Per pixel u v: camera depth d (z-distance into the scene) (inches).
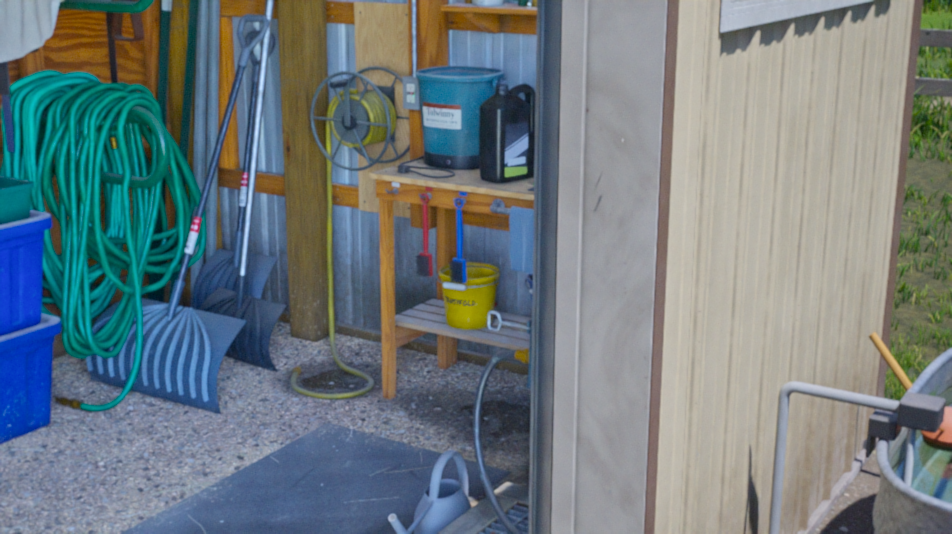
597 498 98.32
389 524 144.25
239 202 205.56
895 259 157.83
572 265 94.00
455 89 170.42
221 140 186.19
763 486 125.57
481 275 180.04
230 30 207.75
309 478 155.98
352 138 185.99
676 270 96.91
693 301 100.86
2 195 160.20
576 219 92.88
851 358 149.11
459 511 133.97
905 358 195.46
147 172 186.27
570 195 92.68
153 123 174.55
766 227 114.27
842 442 151.57
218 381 188.51
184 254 183.70
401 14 186.78
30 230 161.97
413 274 200.11
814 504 144.72
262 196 213.98
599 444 97.03
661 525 102.38
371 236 202.89
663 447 99.66
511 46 180.61
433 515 132.52
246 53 188.02
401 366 194.87
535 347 101.16
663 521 102.63
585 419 97.19
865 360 156.10
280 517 145.88
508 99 163.50
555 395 97.60
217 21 204.22
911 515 101.06
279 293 216.97
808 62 117.93
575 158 91.72
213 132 207.50
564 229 93.64
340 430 170.50
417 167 175.09
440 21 181.74
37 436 168.58
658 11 86.07
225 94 210.59
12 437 166.87
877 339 150.61
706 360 105.57
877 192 145.51
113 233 193.60
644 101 88.21
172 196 195.63
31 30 167.49
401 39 187.84
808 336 131.56
